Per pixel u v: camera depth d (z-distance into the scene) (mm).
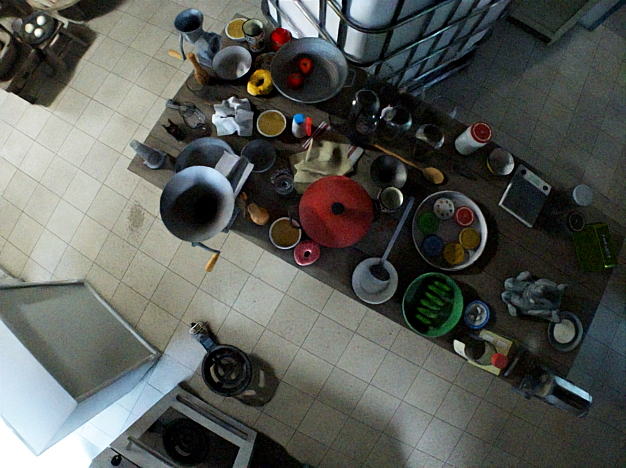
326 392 1839
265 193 1142
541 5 1809
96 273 1906
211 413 1656
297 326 1879
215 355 1809
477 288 1109
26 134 2003
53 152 1988
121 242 1926
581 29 2094
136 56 2058
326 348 1866
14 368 1111
